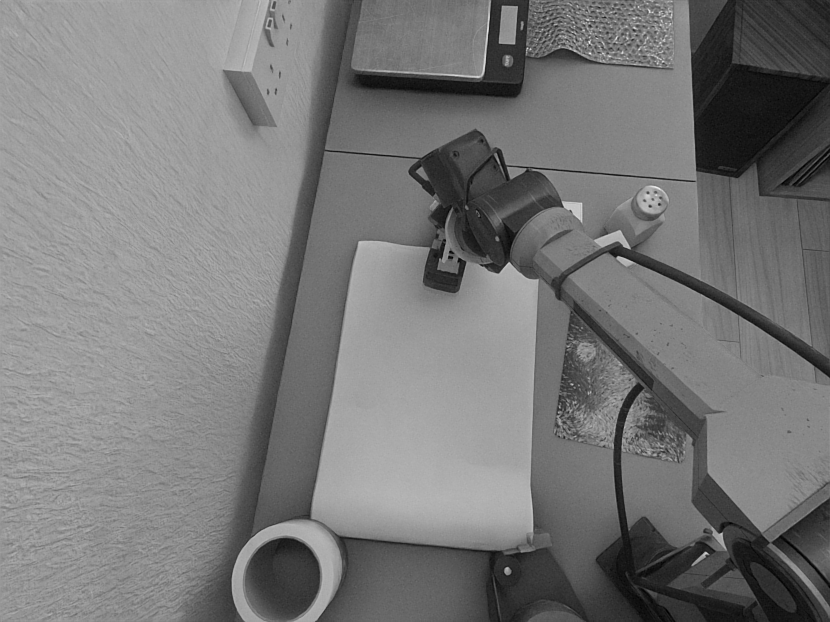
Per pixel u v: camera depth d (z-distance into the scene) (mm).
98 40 334
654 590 411
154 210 414
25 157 288
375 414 650
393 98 792
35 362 309
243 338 617
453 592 596
